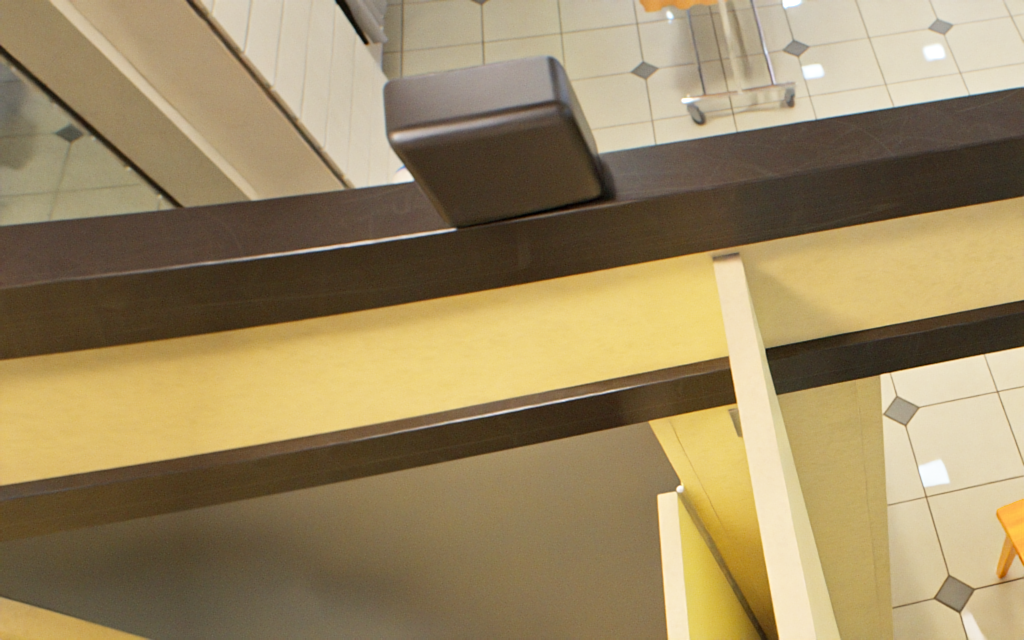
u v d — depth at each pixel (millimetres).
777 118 3634
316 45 2668
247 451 527
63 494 516
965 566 2624
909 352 593
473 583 1142
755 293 514
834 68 3798
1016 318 587
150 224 404
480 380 524
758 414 426
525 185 391
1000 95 454
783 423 643
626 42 3879
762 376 437
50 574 883
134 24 2176
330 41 2767
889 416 2892
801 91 3721
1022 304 586
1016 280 566
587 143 388
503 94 367
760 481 407
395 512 938
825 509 817
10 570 862
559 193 400
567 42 3875
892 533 2678
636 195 417
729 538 823
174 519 850
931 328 575
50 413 470
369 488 885
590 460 948
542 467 935
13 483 515
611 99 3689
